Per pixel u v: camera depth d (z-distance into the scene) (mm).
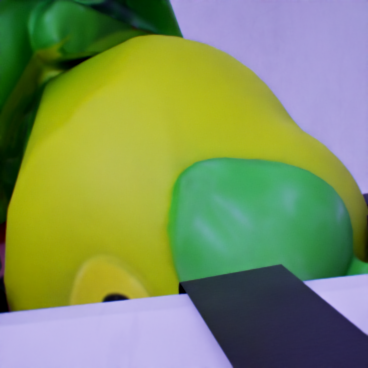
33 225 158
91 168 155
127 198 153
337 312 102
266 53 323
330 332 95
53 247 157
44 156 159
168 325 116
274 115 163
